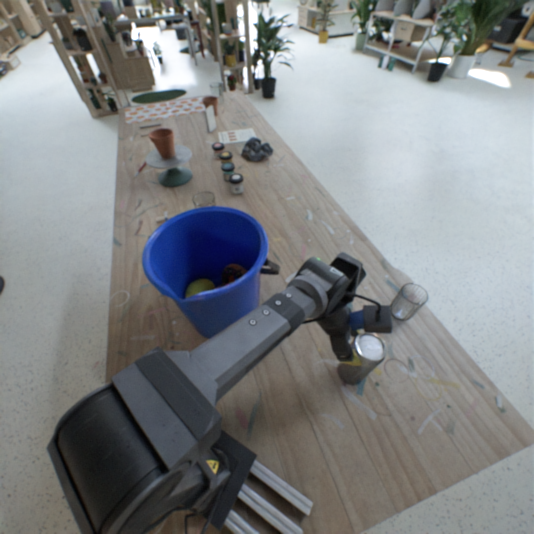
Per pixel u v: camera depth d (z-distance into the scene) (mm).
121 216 1040
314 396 599
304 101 3803
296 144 2970
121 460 158
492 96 3689
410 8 4589
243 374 230
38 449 1188
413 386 605
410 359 645
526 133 2957
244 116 1635
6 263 1935
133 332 716
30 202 2420
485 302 1595
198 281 715
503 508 1015
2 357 1473
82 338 1531
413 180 2442
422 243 1926
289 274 826
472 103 3554
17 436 1224
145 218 1027
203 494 326
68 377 1390
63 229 2160
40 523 1031
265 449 538
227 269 729
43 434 1225
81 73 3506
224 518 455
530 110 3348
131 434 170
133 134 1521
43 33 8203
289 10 9609
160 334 709
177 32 6681
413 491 489
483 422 556
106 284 1779
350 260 377
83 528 153
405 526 992
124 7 4400
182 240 652
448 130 3068
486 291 1645
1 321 1622
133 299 785
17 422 1261
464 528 984
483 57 4932
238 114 1658
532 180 2381
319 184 1136
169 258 632
